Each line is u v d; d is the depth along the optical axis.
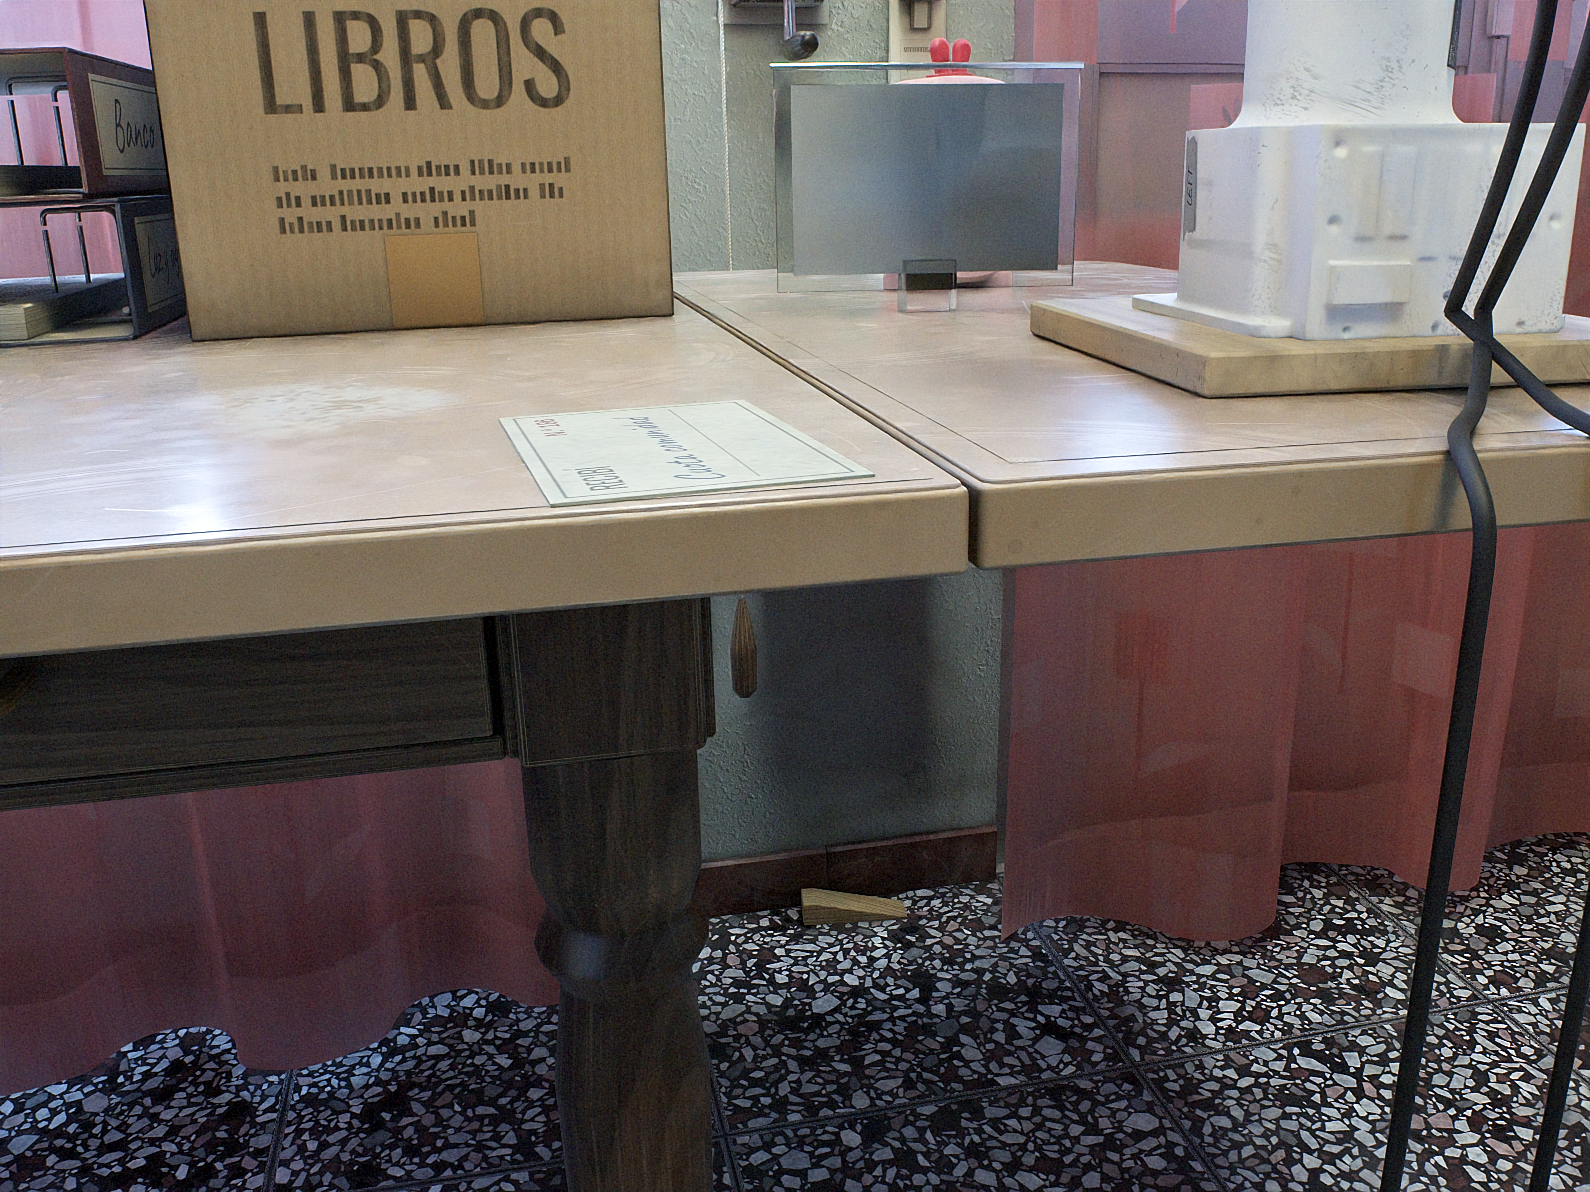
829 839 1.580
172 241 0.821
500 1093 1.269
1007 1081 1.270
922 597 1.514
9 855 1.167
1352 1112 1.212
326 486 0.359
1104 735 1.445
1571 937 1.472
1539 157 0.473
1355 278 0.473
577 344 0.644
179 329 0.768
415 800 1.323
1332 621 1.503
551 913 0.479
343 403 0.492
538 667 0.428
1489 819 1.500
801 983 1.434
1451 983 1.398
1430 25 0.493
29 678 0.392
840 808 1.571
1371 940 1.481
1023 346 0.604
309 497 0.347
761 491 0.342
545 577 0.329
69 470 0.389
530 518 0.325
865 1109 1.237
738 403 0.464
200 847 1.214
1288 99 0.513
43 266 1.113
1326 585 1.492
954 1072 1.285
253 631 0.317
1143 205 1.473
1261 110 0.525
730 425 0.425
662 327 0.705
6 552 0.303
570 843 0.454
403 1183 1.155
